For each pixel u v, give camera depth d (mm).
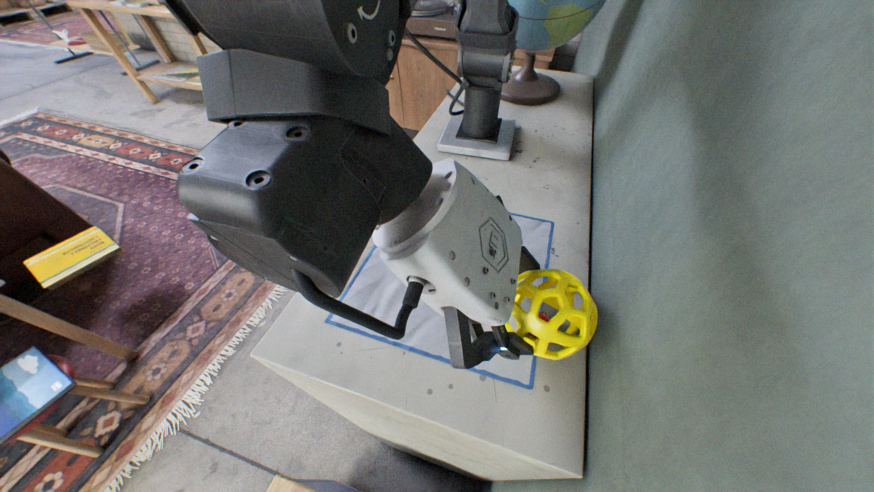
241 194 91
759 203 142
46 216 1284
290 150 99
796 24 149
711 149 192
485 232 207
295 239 107
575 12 510
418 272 174
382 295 345
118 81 2951
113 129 2351
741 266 143
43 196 1257
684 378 162
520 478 415
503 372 290
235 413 1082
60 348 1225
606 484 211
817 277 108
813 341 104
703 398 145
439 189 178
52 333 1267
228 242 114
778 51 156
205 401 1106
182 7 93
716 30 225
